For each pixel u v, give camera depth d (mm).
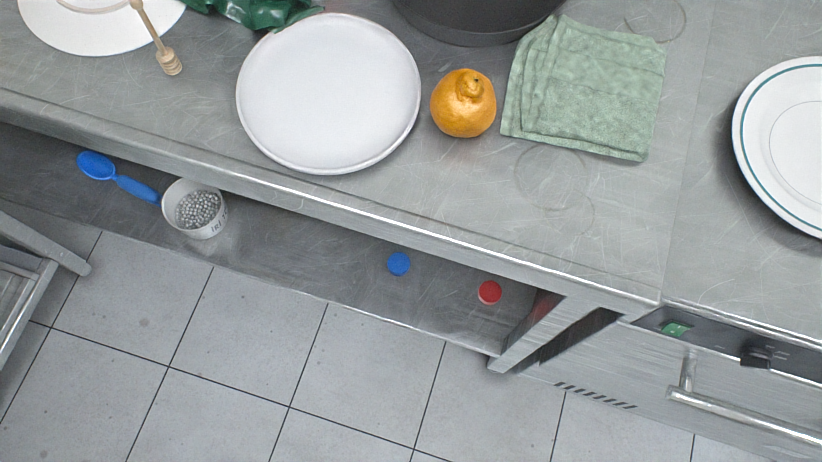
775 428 762
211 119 665
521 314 1266
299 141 649
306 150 646
